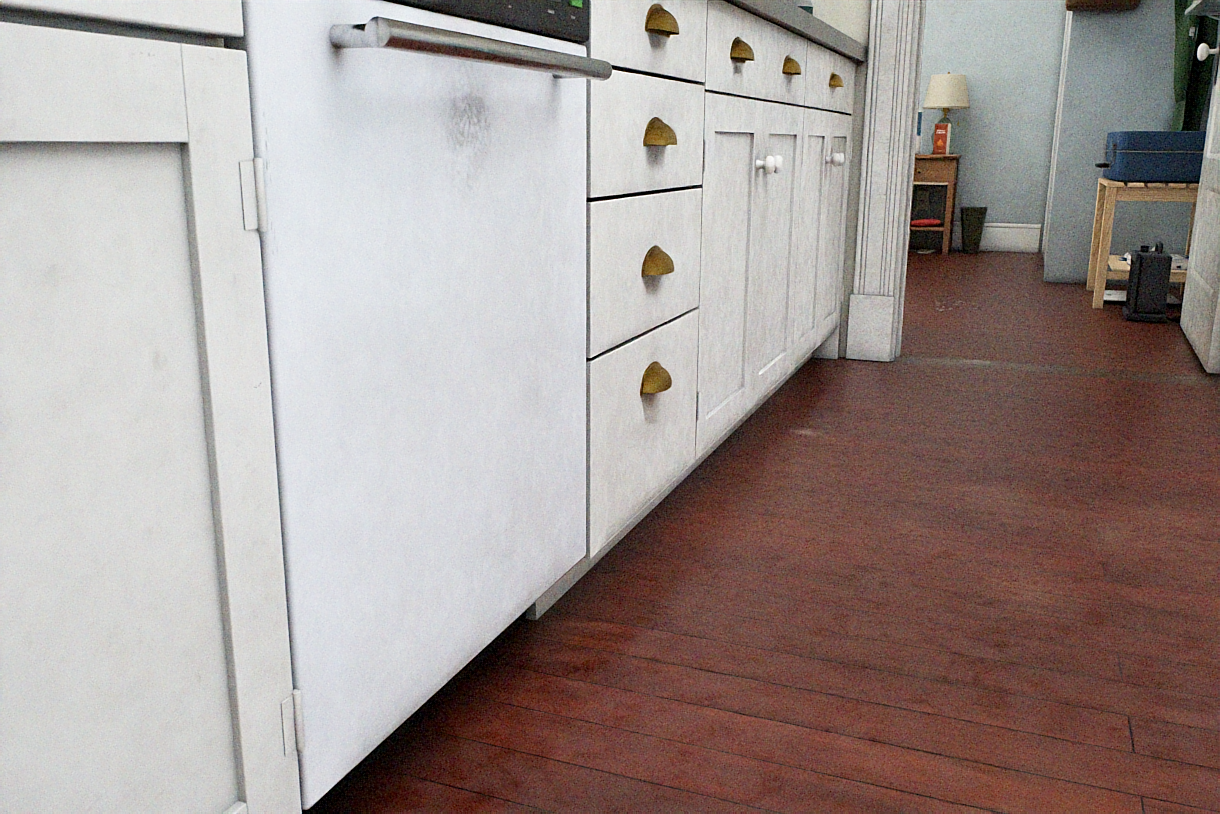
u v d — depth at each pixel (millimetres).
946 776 1095
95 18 592
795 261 2470
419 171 918
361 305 855
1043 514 1873
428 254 944
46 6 560
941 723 1196
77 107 584
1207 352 3020
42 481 595
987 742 1158
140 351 652
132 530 660
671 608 1486
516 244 1106
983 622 1449
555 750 1138
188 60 656
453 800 1051
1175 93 4553
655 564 1640
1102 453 2245
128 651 666
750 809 1039
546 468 1234
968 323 3859
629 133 1381
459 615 1065
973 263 5795
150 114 632
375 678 928
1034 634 1414
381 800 1050
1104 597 1531
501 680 1285
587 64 1085
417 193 918
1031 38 6152
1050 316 4027
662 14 1410
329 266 811
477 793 1062
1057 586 1568
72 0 574
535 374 1181
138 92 622
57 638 614
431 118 928
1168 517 1861
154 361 664
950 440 2336
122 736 668
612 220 1354
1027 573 1615
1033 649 1372
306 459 807
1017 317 3999
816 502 1928
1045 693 1262
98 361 623
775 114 2143
